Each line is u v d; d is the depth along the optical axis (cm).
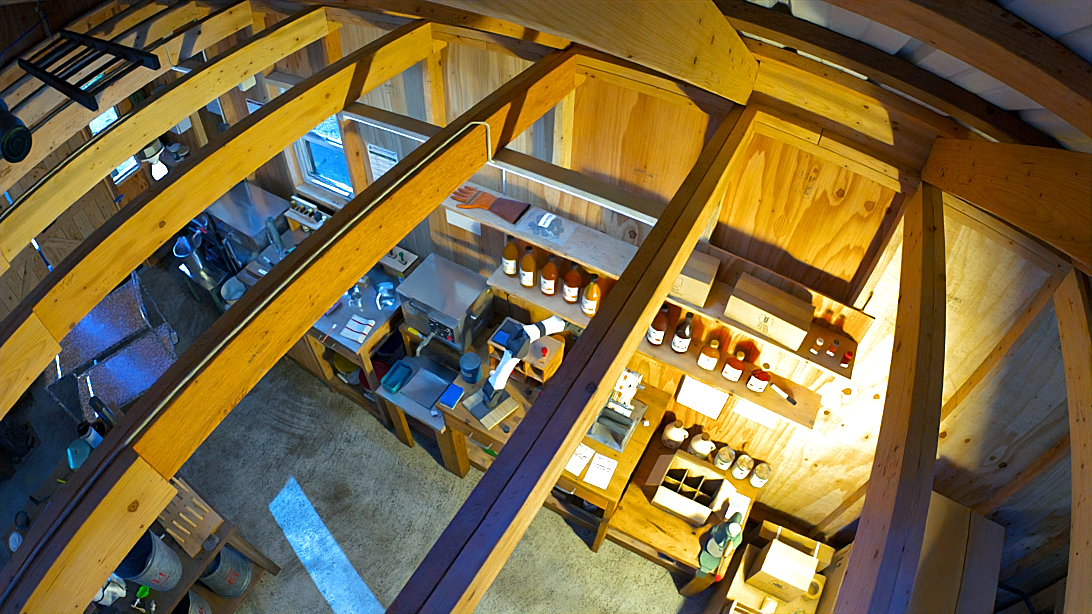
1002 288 152.1
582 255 217.0
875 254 176.0
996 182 80.1
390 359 362.7
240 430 347.2
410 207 133.6
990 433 190.2
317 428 352.7
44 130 165.6
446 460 325.4
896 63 77.4
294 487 324.2
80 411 342.7
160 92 168.3
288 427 351.6
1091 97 30.9
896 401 100.1
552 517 321.1
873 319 182.0
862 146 150.0
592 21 44.7
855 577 78.7
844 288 192.5
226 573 248.9
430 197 139.5
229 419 352.0
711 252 203.7
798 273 200.1
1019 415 175.7
